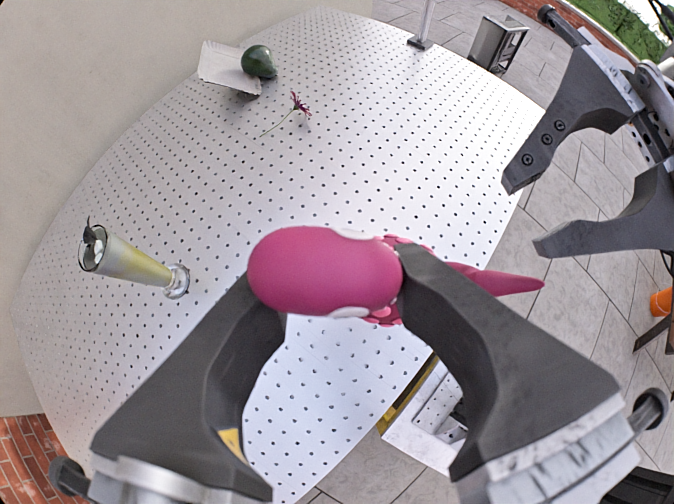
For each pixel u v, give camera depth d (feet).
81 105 1.268
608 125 0.241
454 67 1.752
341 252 0.213
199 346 0.206
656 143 0.177
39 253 1.269
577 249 0.259
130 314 1.156
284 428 1.008
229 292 0.270
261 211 1.330
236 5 1.756
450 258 1.247
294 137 1.480
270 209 1.333
